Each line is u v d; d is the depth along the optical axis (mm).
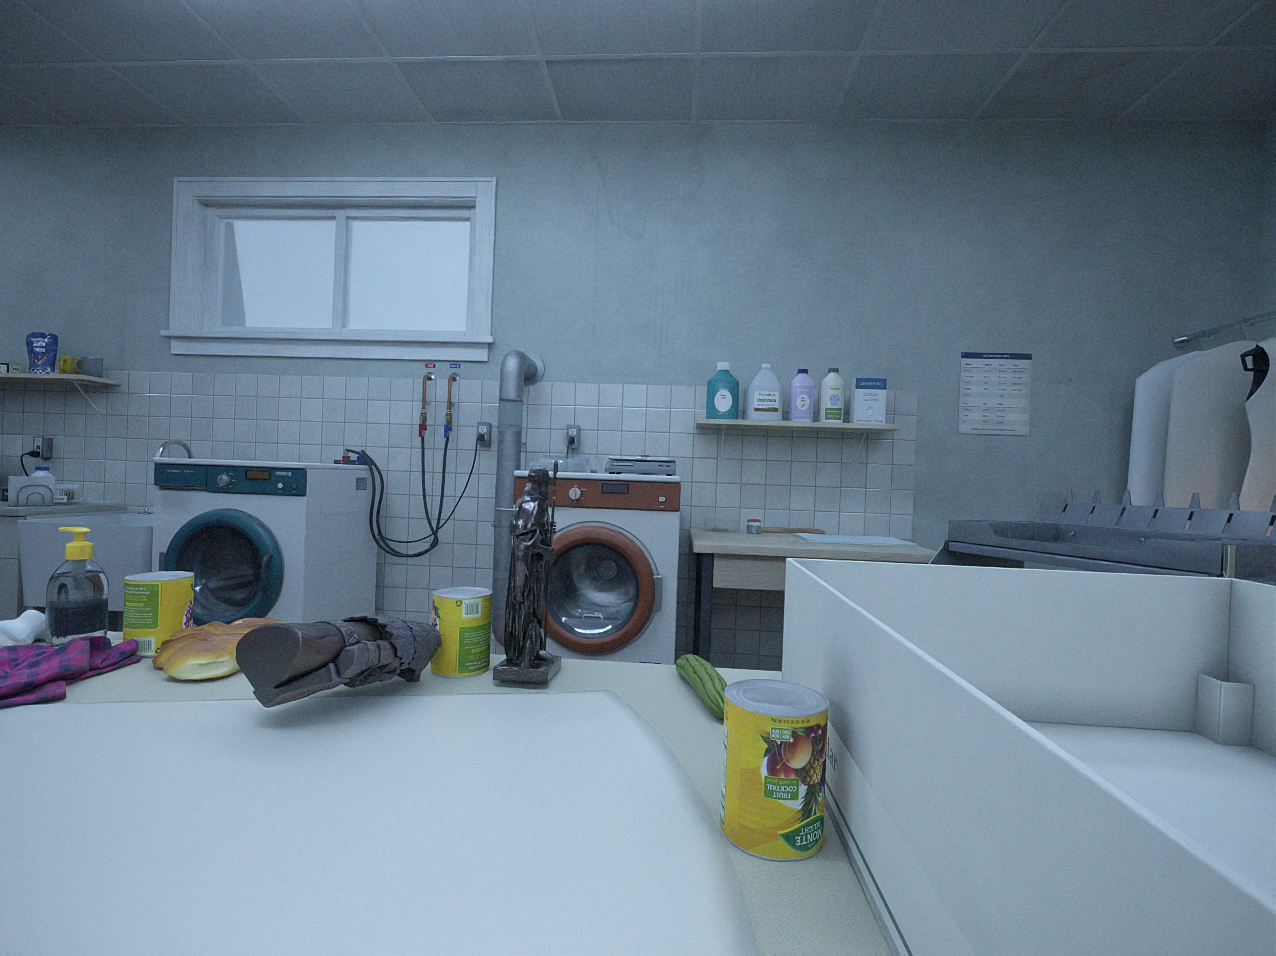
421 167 2884
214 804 457
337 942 329
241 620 816
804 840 422
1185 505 2313
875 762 376
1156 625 668
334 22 2241
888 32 2189
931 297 2713
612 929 345
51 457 3020
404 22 2228
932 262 2712
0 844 401
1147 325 2645
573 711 665
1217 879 142
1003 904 230
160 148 2982
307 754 542
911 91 2510
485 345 2850
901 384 2724
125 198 2996
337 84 2604
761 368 2641
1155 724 668
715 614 2783
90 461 3009
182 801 459
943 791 283
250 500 2265
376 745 564
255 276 3055
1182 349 2635
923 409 2717
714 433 2781
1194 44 2192
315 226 3031
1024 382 2680
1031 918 212
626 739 595
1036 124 2677
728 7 2101
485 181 2848
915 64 2349
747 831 427
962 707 267
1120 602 671
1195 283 2630
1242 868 423
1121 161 2651
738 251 2775
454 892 371
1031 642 678
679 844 426
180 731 578
